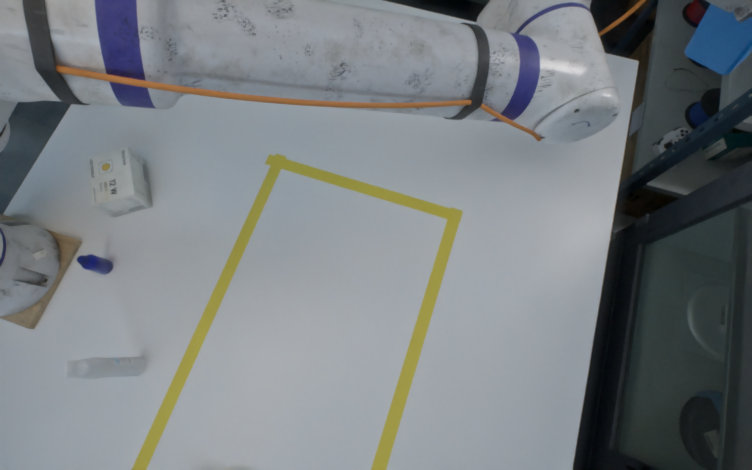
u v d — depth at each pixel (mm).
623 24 2085
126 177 853
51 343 824
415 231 877
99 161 866
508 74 424
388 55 380
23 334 831
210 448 760
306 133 954
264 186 916
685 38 1449
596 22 2092
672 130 1305
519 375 786
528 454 745
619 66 989
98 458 760
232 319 830
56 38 292
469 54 406
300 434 764
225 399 785
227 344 816
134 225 896
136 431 772
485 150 930
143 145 955
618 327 970
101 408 785
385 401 777
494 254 858
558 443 749
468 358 797
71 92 326
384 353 803
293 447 757
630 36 1767
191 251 875
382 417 769
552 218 878
